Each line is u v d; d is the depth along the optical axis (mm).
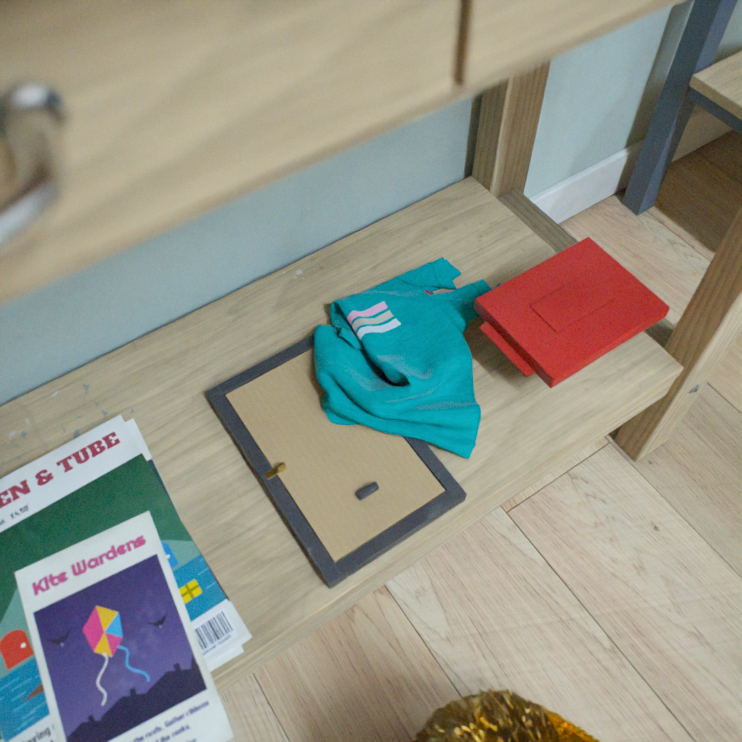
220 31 208
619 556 948
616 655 880
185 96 216
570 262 841
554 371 757
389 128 304
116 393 831
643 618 904
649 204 1290
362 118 263
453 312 859
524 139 965
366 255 944
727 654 879
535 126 959
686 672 868
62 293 786
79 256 234
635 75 1119
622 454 1032
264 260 933
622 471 1016
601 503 990
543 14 278
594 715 844
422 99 273
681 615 905
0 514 727
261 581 707
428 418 769
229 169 244
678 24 1089
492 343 862
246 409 798
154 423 808
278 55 224
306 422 787
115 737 612
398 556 719
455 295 900
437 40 257
